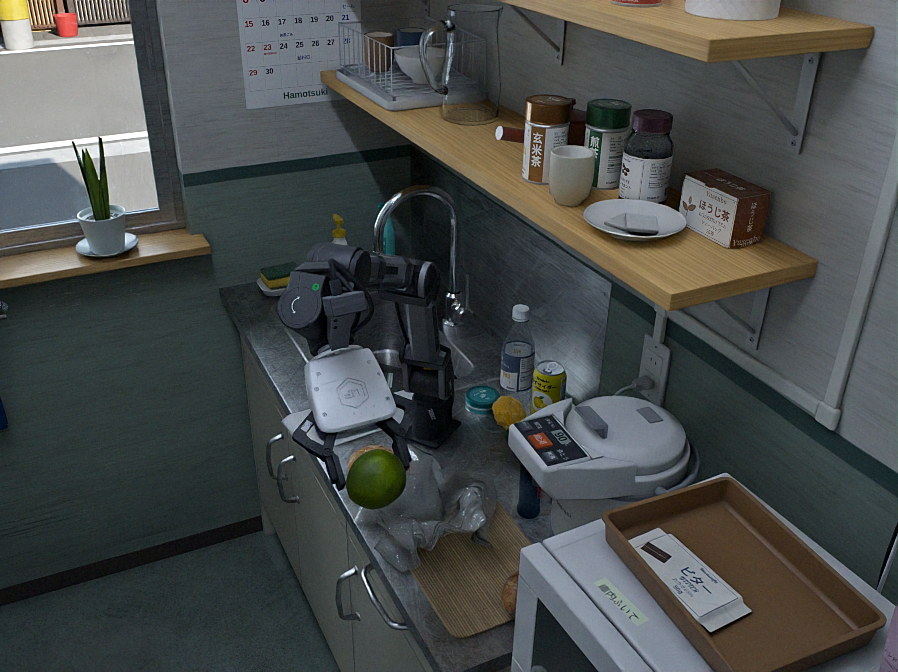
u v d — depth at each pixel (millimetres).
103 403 2264
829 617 961
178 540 2565
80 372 2197
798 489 1274
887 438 1110
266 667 2237
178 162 2103
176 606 2413
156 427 2365
